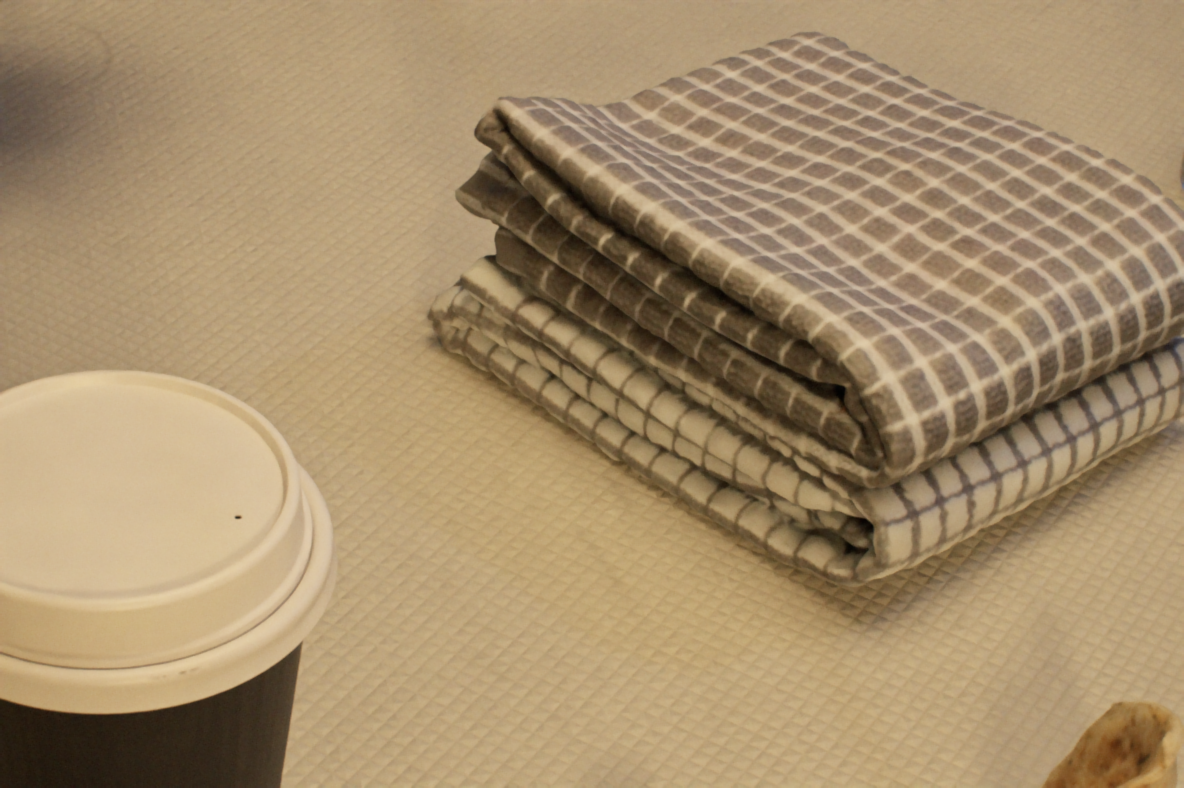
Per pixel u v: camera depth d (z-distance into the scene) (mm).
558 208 762
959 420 705
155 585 531
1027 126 809
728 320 727
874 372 697
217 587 531
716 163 791
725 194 766
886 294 732
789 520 748
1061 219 766
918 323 718
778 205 761
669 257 737
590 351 770
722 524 753
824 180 778
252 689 551
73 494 552
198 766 553
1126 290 750
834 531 734
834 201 766
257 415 574
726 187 772
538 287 790
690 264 731
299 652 570
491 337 798
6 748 547
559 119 777
